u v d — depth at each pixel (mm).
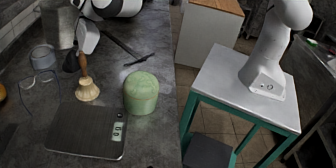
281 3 492
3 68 602
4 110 482
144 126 562
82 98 581
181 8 3658
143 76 560
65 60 665
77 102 576
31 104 528
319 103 1204
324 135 1135
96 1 446
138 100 542
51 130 464
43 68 653
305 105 1353
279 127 624
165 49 889
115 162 461
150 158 489
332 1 2825
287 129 610
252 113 635
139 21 1066
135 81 544
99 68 714
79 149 446
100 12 464
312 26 3453
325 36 3148
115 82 674
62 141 450
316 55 1277
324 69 1177
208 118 1831
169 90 693
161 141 534
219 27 2026
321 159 1365
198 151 1184
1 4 314
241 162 1520
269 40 610
